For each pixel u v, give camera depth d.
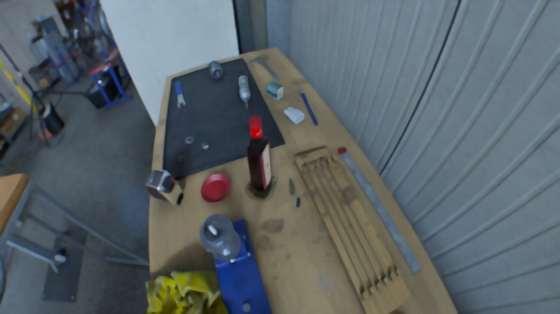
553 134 0.138
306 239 0.380
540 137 0.159
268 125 0.576
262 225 0.402
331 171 0.460
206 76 0.781
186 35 0.796
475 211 0.312
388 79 0.506
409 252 0.341
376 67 0.538
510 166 0.222
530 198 0.186
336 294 0.313
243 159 0.508
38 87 3.170
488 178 0.273
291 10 0.954
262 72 0.778
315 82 0.965
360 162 0.490
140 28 0.678
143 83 0.859
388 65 0.488
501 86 0.211
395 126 0.535
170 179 0.390
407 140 0.499
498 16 0.174
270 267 0.350
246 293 0.311
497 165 0.249
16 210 0.308
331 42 0.722
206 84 0.739
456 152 0.347
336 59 0.732
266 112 0.612
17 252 0.966
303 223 0.401
